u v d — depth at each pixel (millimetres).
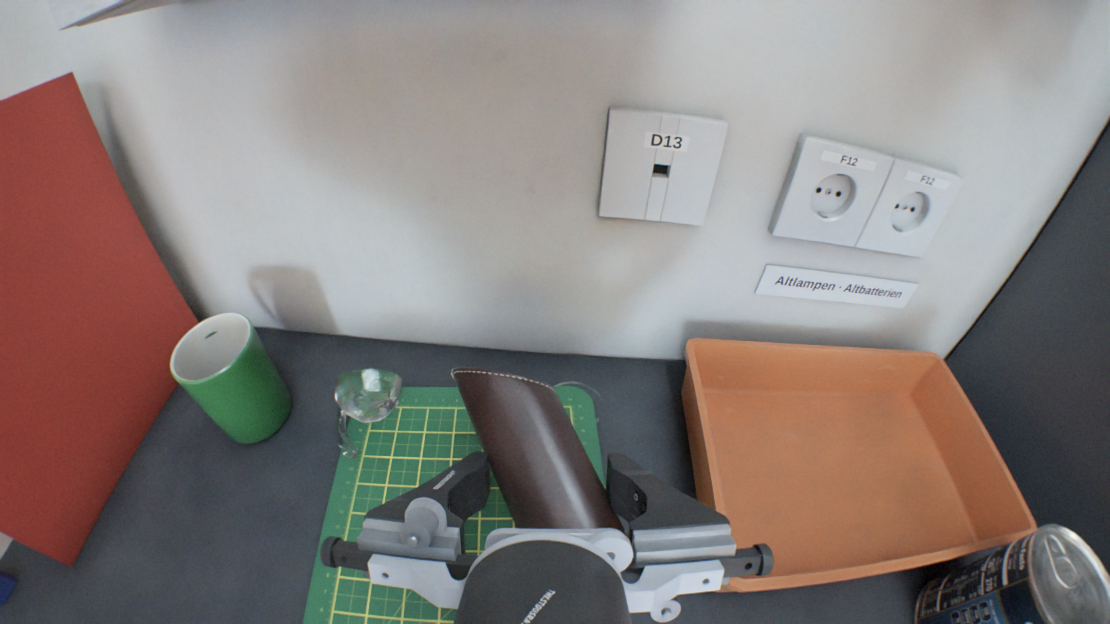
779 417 354
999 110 198
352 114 267
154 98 250
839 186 268
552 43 229
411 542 133
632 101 250
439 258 351
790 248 312
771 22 202
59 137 203
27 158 180
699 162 265
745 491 302
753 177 276
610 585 109
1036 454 239
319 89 254
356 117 268
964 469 274
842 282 326
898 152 241
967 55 181
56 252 217
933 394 331
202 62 234
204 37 221
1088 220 199
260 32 223
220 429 331
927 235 271
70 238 229
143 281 314
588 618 89
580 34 224
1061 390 223
